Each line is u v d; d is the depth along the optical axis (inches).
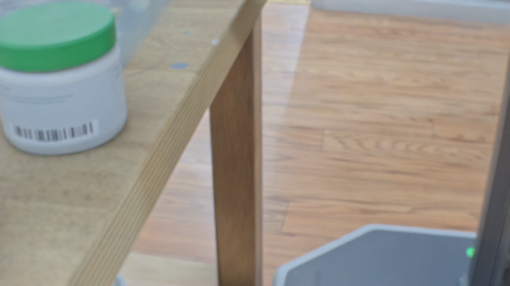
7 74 13.06
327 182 74.07
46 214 12.07
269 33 111.22
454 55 103.90
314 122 85.54
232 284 45.44
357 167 76.62
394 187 73.18
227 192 41.76
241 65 37.39
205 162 77.59
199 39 19.09
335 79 96.24
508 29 114.00
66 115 13.32
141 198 13.68
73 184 12.90
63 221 11.89
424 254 47.83
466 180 74.23
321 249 48.55
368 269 46.55
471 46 107.12
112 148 14.04
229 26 20.11
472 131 83.57
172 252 64.00
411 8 118.13
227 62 20.21
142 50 18.45
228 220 42.81
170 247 64.63
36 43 12.66
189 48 18.54
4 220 11.89
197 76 17.13
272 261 62.91
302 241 65.42
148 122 14.98
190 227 67.31
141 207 13.73
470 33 112.00
